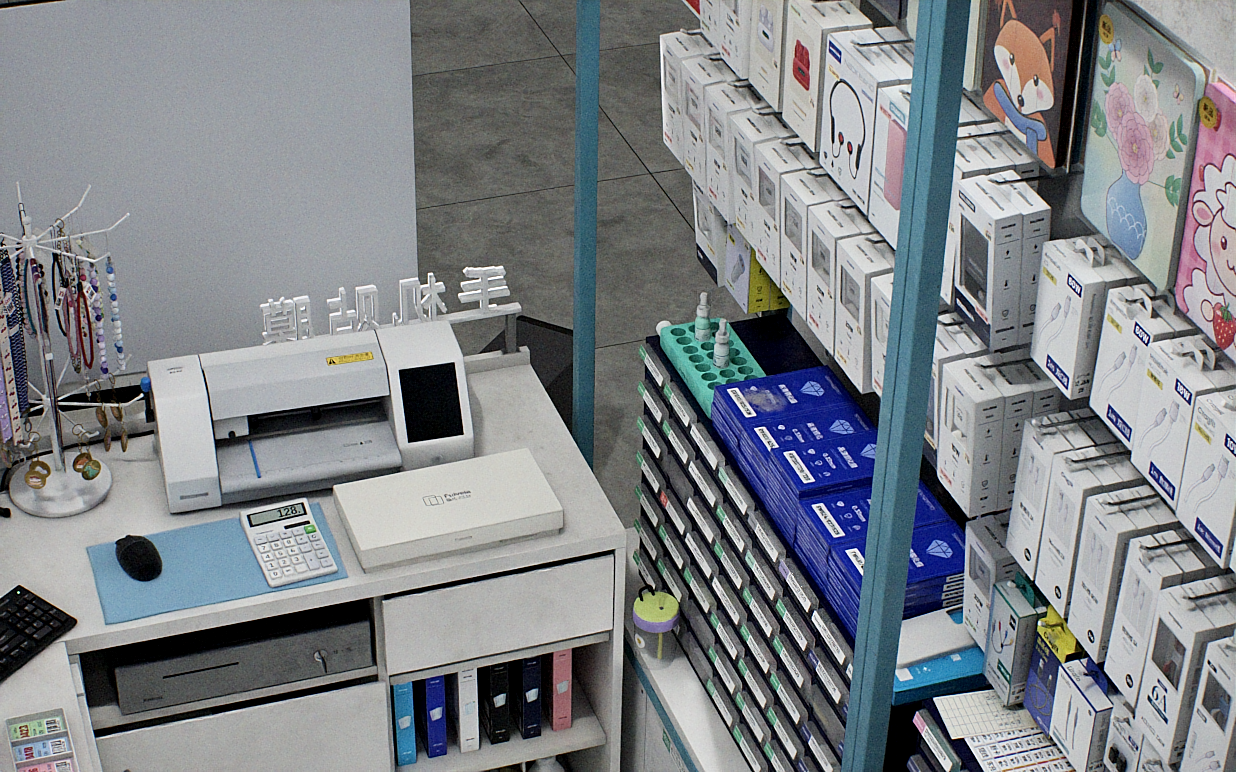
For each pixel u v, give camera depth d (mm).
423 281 5660
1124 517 2391
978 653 2887
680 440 3543
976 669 2860
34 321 3758
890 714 2839
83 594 3336
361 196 3813
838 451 3134
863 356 2898
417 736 3746
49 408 3465
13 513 3502
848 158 2866
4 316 3291
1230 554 2162
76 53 3516
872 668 2685
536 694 3697
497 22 6985
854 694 2756
